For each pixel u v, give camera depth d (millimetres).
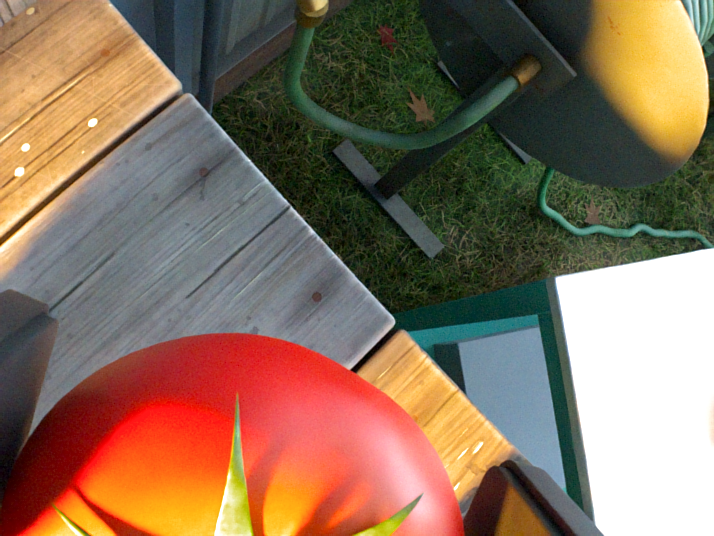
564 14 668
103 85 308
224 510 61
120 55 313
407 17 1388
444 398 330
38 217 287
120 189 301
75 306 285
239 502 62
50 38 303
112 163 302
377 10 1372
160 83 317
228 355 73
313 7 545
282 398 70
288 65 659
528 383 973
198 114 319
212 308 305
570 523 72
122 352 288
